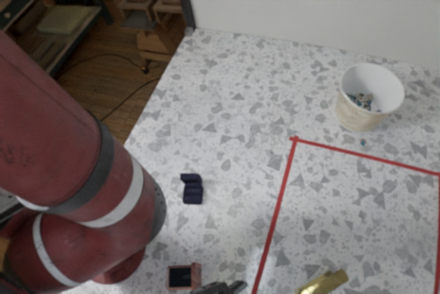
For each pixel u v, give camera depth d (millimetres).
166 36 1820
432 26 748
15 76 149
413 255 622
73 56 2339
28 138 160
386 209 684
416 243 634
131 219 327
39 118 166
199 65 995
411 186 703
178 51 1044
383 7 762
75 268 355
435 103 816
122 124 1908
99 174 233
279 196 733
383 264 623
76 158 205
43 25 2167
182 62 1013
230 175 778
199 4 987
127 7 1571
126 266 668
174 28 2345
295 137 812
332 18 862
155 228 397
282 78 925
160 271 675
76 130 204
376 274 615
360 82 804
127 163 287
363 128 767
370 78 780
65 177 201
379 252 637
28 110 157
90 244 354
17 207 352
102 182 240
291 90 897
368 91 818
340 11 829
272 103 880
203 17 1038
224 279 651
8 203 336
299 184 743
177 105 918
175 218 736
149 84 2059
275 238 684
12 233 372
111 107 1994
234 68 970
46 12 2503
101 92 2079
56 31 2146
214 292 399
